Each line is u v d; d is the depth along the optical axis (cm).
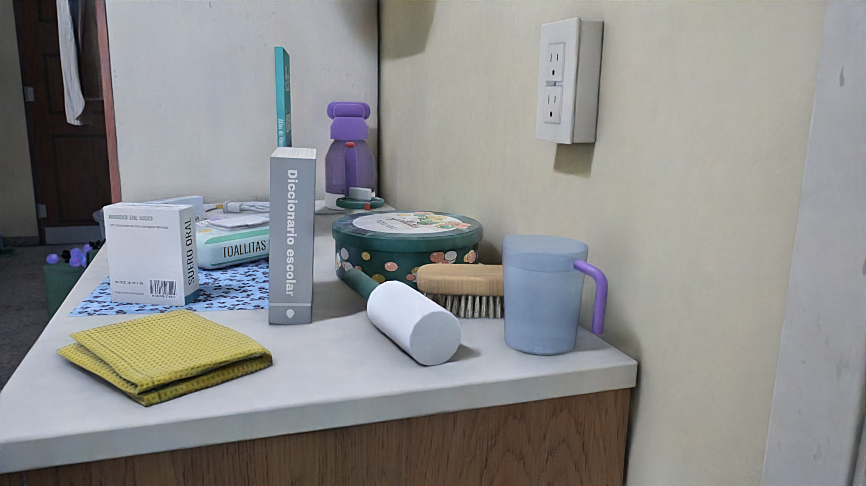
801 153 41.8
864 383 37.6
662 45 54.1
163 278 70.0
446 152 105.3
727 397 49.0
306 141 141.4
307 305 65.6
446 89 103.9
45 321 316.4
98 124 463.9
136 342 55.7
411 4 119.3
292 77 137.8
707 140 49.7
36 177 458.6
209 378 51.7
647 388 58.3
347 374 54.4
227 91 134.4
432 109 110.9
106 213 69.3
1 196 454.6
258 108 137.0
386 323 59.3
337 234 80.1
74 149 462.5
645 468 59.1
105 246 97.4
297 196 63.2
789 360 42.0
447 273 69.2
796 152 42.2
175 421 46.6
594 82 62.6
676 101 52.8
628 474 61.7
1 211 456.5
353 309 70.9
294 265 64.6
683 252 52.9
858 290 37.2
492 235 89.4
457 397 53.2
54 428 44.8
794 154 42.3
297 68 137.7
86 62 146.5
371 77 142.9
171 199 111.9
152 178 133.5
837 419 38.9
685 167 52.2
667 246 54.7
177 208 69.0
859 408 37.9
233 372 53.2
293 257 64.4
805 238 40.4
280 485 50.9
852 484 39.1
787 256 43.2
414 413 52.3
